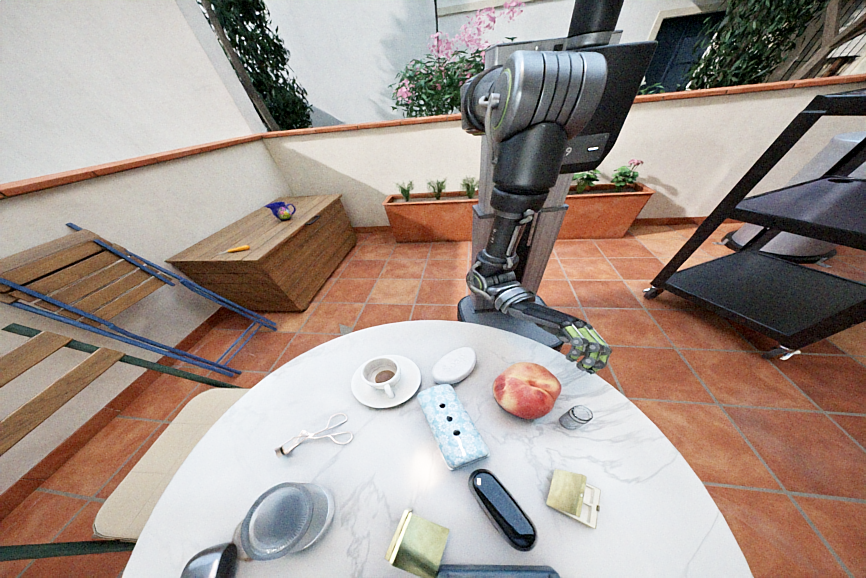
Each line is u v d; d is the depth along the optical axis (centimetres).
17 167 254.1
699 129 159.2
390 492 32.0
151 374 129.0
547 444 34.7
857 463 80.2
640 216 209.4
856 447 83.4
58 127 216.8
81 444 106.1
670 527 27.4
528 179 29.2
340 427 39.0
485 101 32.4
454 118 166.8
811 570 64.4
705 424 92.5
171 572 28.1
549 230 83.7
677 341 121.6
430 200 205.9
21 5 157.5
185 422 62.4
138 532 46.5
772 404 95.9
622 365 114.2
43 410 49.9
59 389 52.3
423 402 36.7
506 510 27.1
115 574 75.2
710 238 190.2
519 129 27.1
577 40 40.3
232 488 33.9
